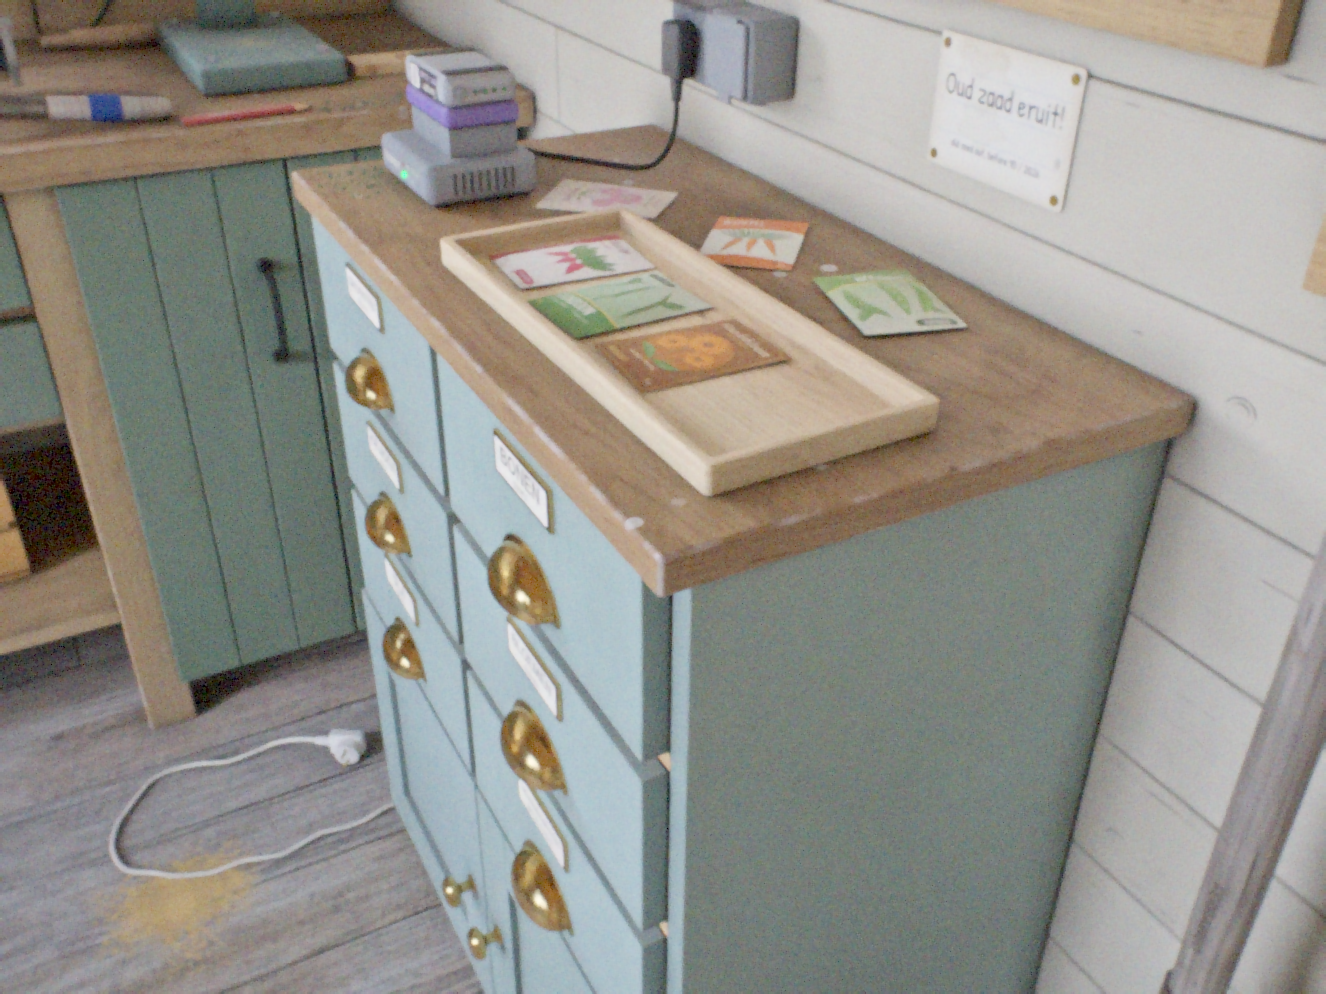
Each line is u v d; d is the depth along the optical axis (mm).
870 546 755
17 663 2015
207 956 1540
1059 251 908
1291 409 770
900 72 1011
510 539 899
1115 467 838
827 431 735
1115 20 790
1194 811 928
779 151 1194
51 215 1485
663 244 1020
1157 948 999
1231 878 755
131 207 1504
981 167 952
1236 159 761
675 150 1302
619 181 1211
